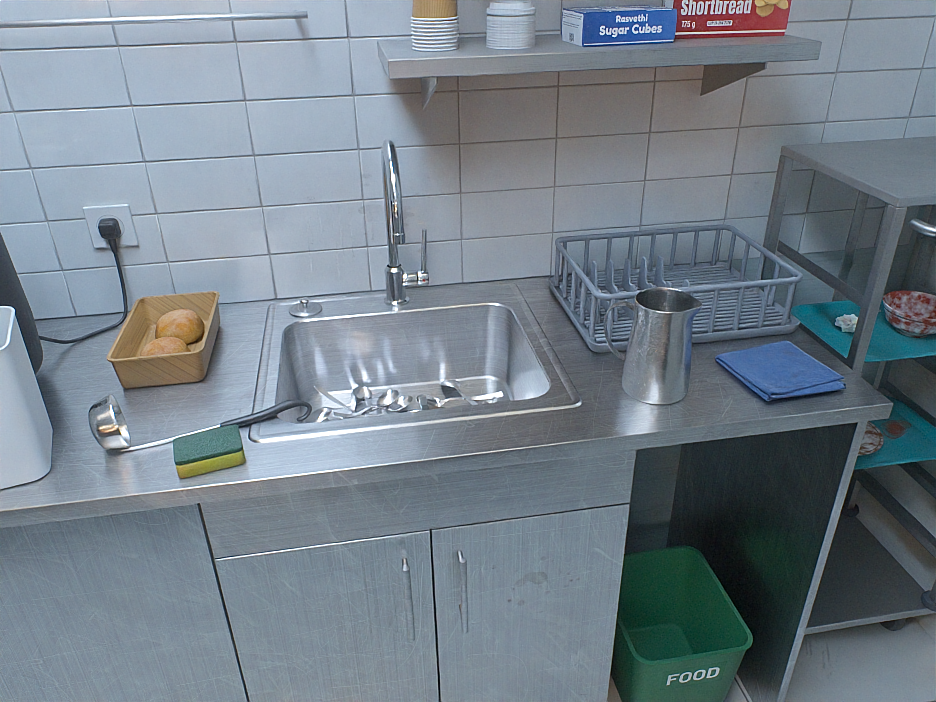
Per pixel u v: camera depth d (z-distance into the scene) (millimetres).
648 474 2018
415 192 1521
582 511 1244
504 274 1646
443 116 1458
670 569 1834
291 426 1160
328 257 1556
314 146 1442
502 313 1543
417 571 1244
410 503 1171
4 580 1105
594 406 1201
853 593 1819
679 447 1991
